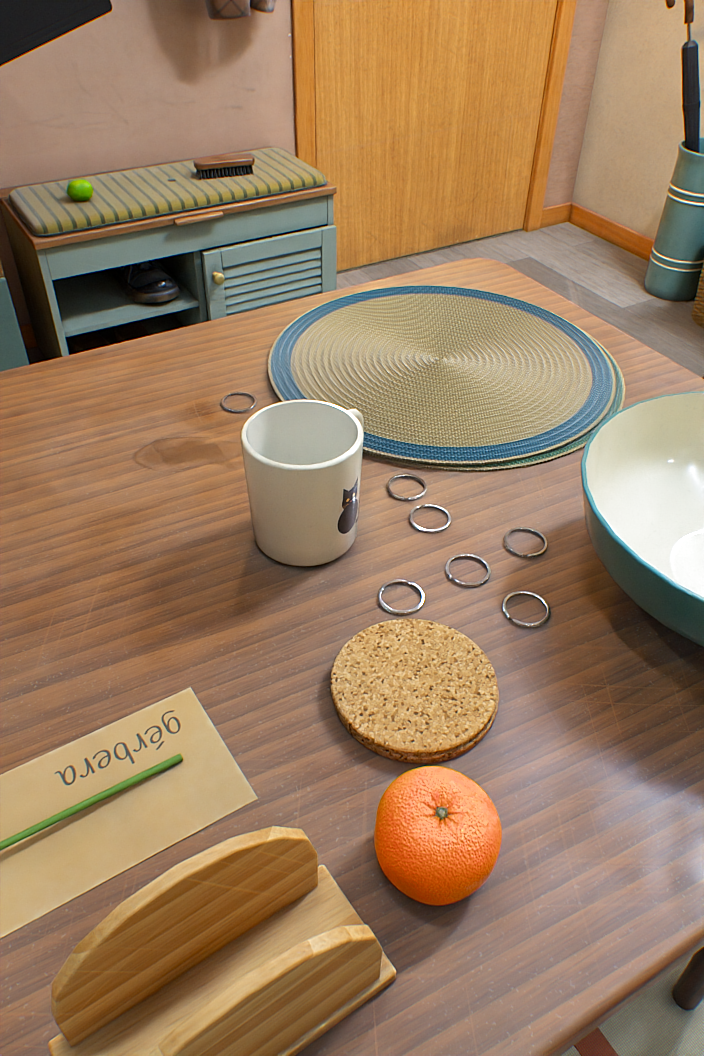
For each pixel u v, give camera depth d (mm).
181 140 2204
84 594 557
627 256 2862
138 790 446
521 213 2972
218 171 2027
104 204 1890
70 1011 327
